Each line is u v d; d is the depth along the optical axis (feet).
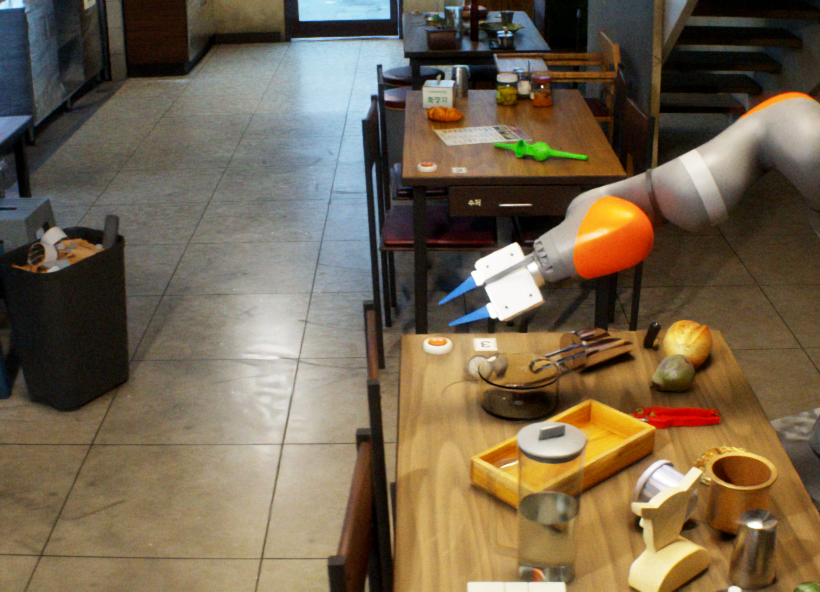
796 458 7.683
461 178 11.866
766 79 20.477
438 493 6.394
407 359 7.955
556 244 6.734
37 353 12.140
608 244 6.628
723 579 5.583
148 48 28.109
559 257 6.717
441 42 18.127
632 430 6.774
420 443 6.904
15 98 22.242
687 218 6.624
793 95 6.671
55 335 11.919
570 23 30.583
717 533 5.954
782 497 6.245
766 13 17.156
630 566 5.719
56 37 25.139
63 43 24.405
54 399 12.296
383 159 14.118
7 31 21.730
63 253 12.318
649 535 5.478
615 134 15.125
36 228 14.150
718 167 6.526
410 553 5.873
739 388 7.460
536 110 14.386
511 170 12.010
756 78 21.103
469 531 6.046
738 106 21.995
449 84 14.507
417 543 5.954
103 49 27.681
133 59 28.206
